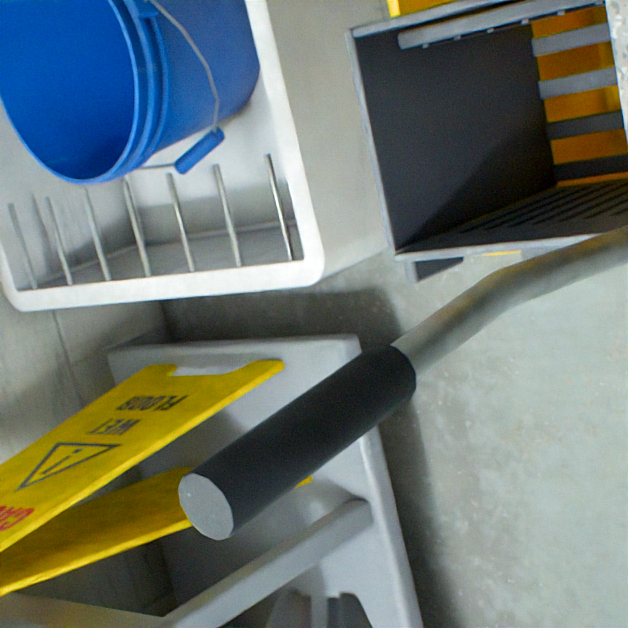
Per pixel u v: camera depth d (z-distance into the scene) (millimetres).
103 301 1692
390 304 1736
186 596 2024
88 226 1902
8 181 1801
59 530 1630
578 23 1282
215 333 1991
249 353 1719
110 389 1982
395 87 996
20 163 1814
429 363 607
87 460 1563
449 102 1046
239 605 1503
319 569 1788
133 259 1835
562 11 898
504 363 1647
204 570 1967
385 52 985
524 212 1053
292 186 1398
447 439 1758
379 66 981
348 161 1432
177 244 1872
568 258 693
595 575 1677
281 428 537
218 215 1848
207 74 1596
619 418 1563
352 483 1681
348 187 1433
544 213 1021
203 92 1604
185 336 2041
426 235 1030
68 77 1724
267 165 1422
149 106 1521
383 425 1828
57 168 1656
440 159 1040
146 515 1635
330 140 1409
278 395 1712
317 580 1800
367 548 1708
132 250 1943
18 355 1859
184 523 1577
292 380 1683
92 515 1684
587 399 1584
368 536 1698
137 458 1523
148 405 1685
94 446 1602
